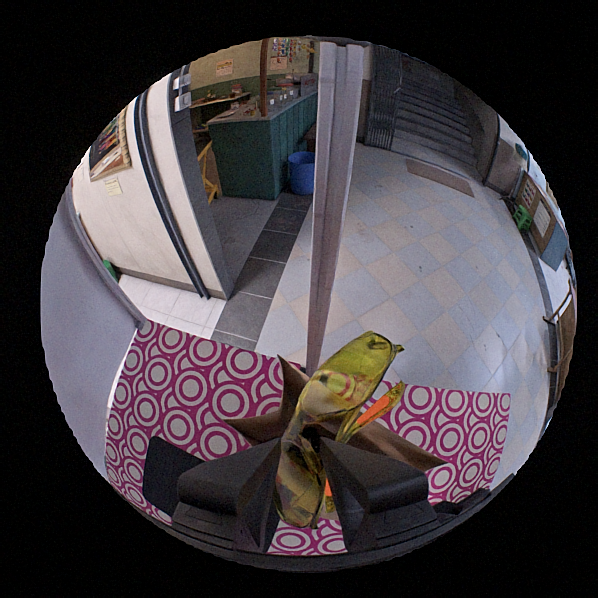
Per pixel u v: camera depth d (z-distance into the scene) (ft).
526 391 4.127
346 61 0.216
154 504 1.088
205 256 4.184
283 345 4.897
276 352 4.818
